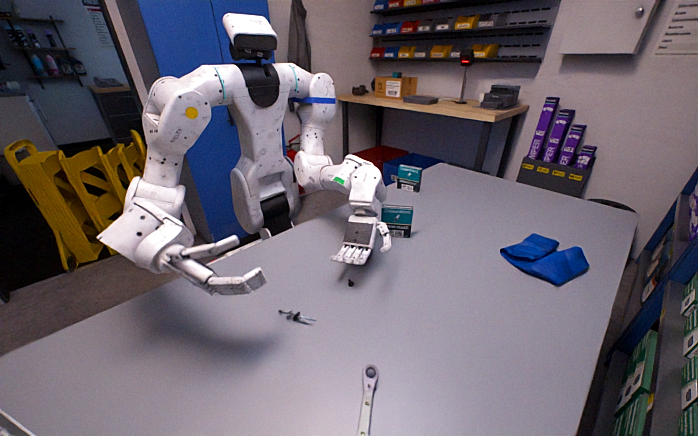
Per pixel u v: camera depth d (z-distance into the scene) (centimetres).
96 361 53.1
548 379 49.7
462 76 233.7
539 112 204.3
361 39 263.0
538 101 202.4
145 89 169.9
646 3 143.0
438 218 98.8
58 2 373.9
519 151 222.9
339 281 71.5
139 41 142.1
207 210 176.9
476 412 45.2
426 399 46.9
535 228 92.8
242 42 74.3
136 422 44.2
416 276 73.0
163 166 76.9
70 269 182.6
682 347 78.0
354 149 310.4
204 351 54.8
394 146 311.5
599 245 84.4
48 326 148.4
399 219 85.3
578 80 182.9
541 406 45.9
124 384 49.3
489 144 237.5
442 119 259.8
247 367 51.9
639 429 79.9
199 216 190.0
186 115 71.5
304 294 67.7
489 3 201.3
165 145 73.1
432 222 96.5
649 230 184.0
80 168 176.4
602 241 86.2
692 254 95.1
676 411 64.0
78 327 59.8
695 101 152.1
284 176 105.4
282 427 43.5
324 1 225.3
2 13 341.4
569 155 191.2
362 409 44.2
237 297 67.0
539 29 186.8
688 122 156.4
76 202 189.7
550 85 194.2
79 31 395.6
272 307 64.3
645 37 156.6
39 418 44.8
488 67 217.6
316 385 49.0
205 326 59.8
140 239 48.0
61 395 47.8
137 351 54.8
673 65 153.1
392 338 57.1
